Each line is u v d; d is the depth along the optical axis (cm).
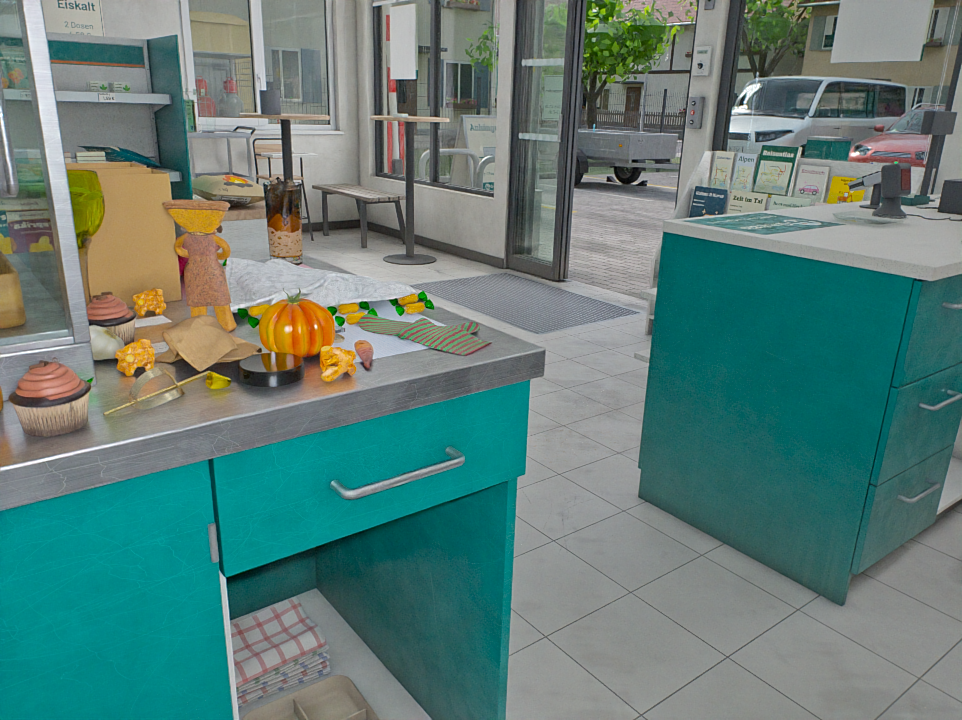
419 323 102.1
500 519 109.7
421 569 132.0
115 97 289.0
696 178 412.4
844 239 194.1
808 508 196.4
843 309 179.7
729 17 402.9
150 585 75.5
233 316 107.6
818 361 187.1
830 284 181.2
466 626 122.9
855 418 182.0
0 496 62.9
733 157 404.5
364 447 87.1
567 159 520.0
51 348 76.7
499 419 99.3
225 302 99.4
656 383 230.6
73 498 68.6
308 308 89.4
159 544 74.9
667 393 227.8
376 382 84.1
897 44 341.7
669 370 225.6
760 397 202.1
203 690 82.8
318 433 82.8
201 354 86.0
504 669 117.8
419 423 91.2
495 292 508.9
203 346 86.6
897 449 182.6
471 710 126.5
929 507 208.8
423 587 132.6
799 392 192.7
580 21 495.2
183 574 77.4
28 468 63.6
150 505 73.3
